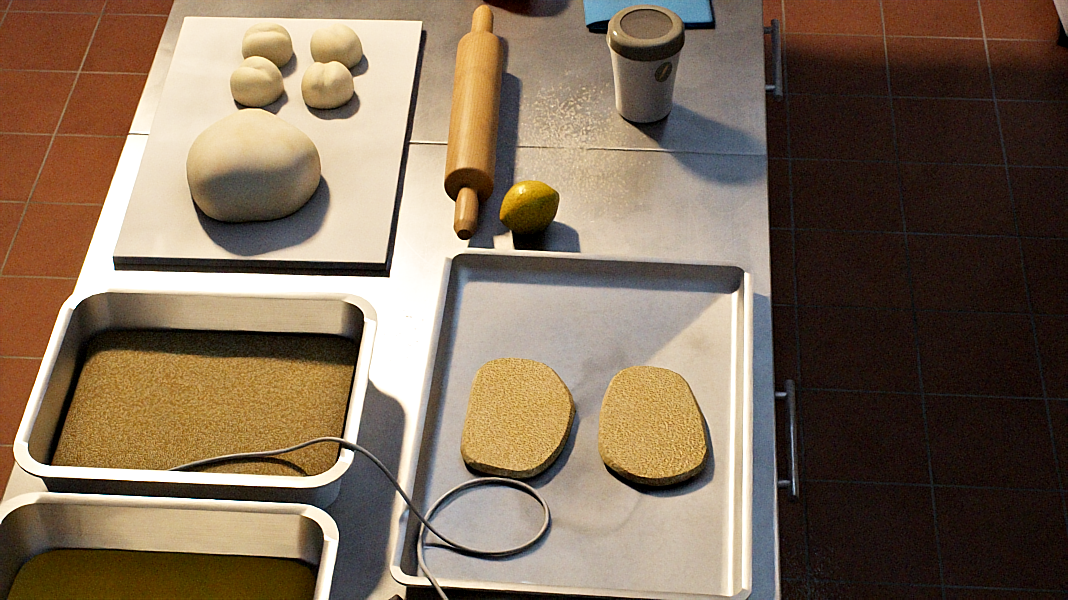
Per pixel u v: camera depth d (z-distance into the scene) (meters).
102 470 1.844
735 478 1.900
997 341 3.320
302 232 2.166
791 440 2.089
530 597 1.808
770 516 1.873
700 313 2.073
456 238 2.172
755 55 2.409
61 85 3.889
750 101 2.343
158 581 1.815
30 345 3.354
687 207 2.204
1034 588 2.938
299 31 2.442
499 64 2.339
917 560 2.980
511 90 2.366
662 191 2.225
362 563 1.840
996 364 3.281
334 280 2.126
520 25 2.464
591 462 1.923
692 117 2.322
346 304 2.008
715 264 2.097
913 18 4.003
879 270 3.454
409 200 2.221
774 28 2.633
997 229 3.528
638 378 1.989
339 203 2.201
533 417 1.954
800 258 3.481
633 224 2.184
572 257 2.109
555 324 2.065
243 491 1.857
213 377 1.988
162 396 1.970
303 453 1.909
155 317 2.037
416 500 1.878
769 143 3.717
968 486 3.086
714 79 2.375
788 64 3.897
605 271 2.112
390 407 1.986
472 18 2.476
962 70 3.873
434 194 2.228
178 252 2.145
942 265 3.461
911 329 3.345
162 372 1.994
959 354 3.299
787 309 3.386
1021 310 3.374
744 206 2.203
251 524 1.811
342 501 1.896
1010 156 3.677
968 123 3.751
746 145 2.282
